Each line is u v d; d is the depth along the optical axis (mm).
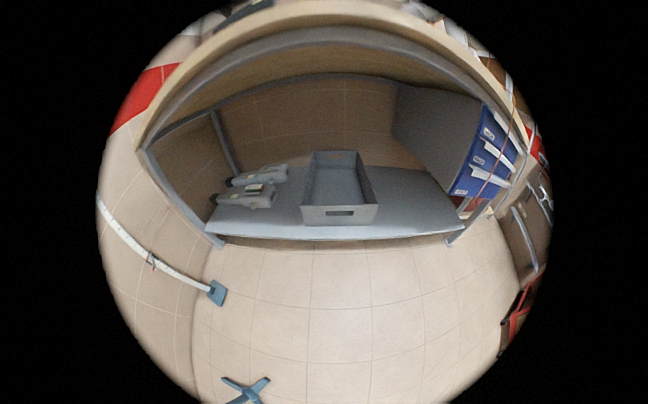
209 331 330
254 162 974
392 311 465
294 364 303
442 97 206
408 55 83
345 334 419
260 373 229
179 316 248
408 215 600
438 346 235
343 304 524
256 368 248
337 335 418
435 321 355
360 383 205
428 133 358
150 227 238
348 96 601
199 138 543
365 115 689
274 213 655
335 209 492
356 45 96
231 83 260
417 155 471
